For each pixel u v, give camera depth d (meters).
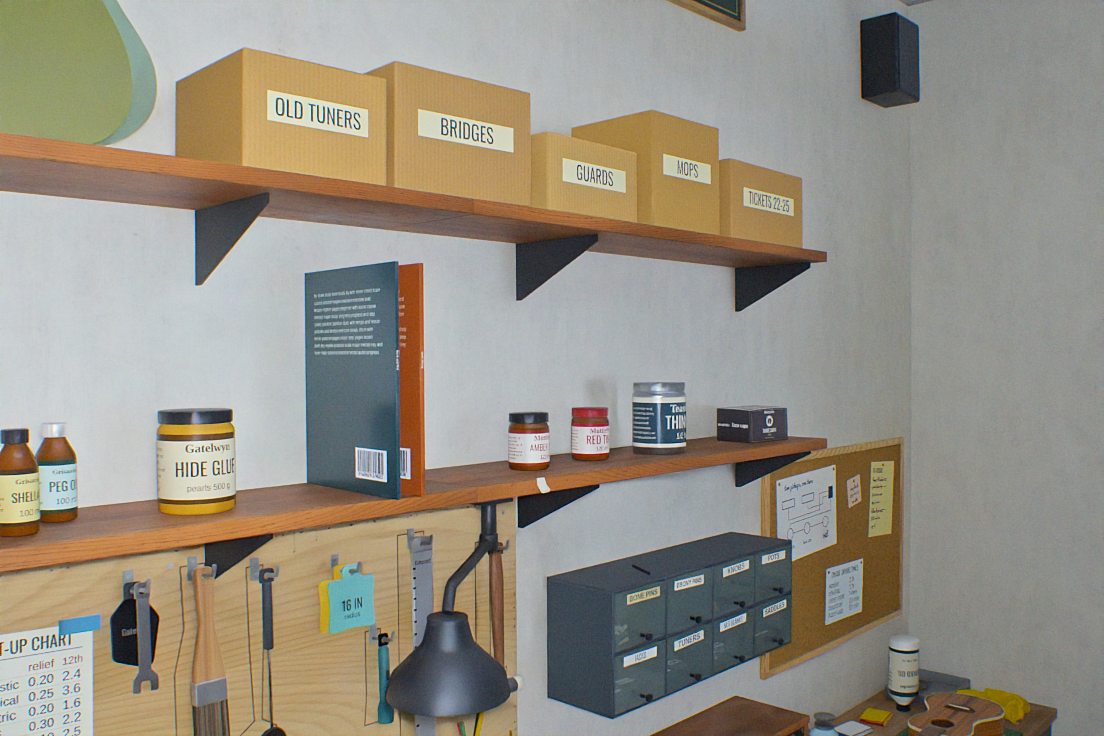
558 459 1.673
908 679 2.551
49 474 1.038
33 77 0.995
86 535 0.971
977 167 2.717
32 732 1.098
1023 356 2.640
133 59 1.195
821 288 2.465
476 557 1.247
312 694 1.375
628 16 1.898
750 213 1.834
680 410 1.748
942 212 2.793
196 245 1.256
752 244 1.826
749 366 2.223
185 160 1.022
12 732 1.082
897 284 2.794
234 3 1.293
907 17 2.845
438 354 1.559
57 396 1.135
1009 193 2.657
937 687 2.743
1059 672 2.580
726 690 2.171
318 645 1.382
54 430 1.047
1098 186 2.493
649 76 1.947
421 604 1.478
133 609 1.170
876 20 2.583
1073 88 2.529
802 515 2.382
